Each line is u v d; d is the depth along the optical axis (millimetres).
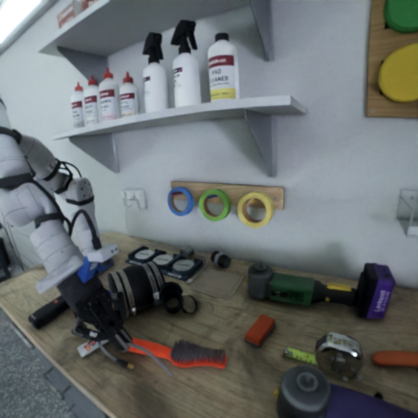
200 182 819
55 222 380
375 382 346
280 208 699
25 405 1037
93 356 442
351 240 637
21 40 1130
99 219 1217
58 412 1008
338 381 359
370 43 453
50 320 533
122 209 1088
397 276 594
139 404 346
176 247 946
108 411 334
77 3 653
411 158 497
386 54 446
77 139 819
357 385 346
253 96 646
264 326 488
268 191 701
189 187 836
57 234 373
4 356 1317
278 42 560
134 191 960
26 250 2200
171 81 755
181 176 860
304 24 514
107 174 1067
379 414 247
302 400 268
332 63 517
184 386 381
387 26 427
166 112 516
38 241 355
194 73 574
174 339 496
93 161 1093
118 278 542
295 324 513
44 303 607
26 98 1284
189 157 818
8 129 398
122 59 822
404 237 557
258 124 538
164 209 953
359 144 551
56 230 376
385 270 477
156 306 609
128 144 941
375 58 459
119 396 358
